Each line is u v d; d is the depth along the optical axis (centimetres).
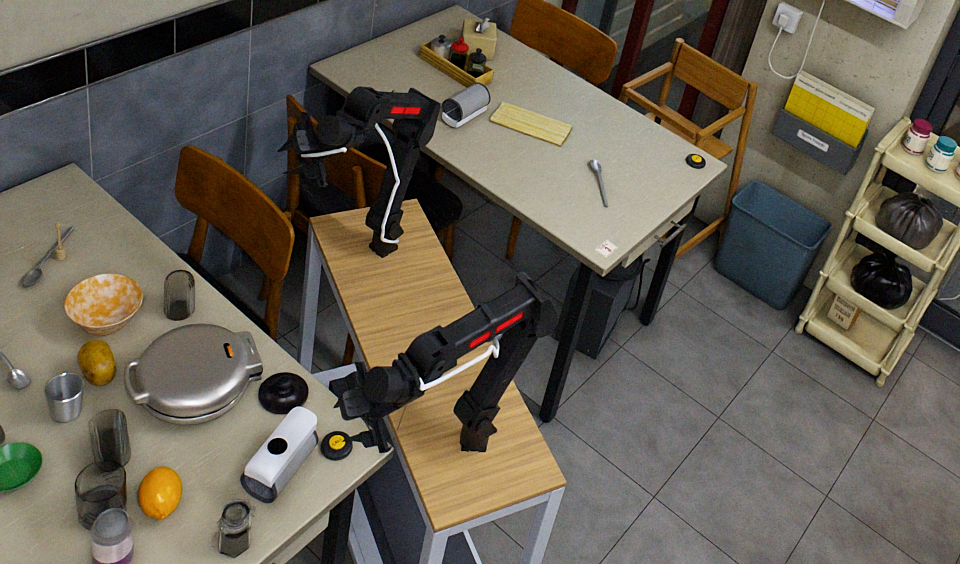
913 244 333.1
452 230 326.2
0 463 188.3
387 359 225.7
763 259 370.8
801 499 306.8
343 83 314.8
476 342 187.3
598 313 327.1
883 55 341.1
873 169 328.5
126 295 224.2
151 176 286.3
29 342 212.4
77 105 254.0
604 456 305.2
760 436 323.9
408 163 241.2
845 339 364.9
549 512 212.3
